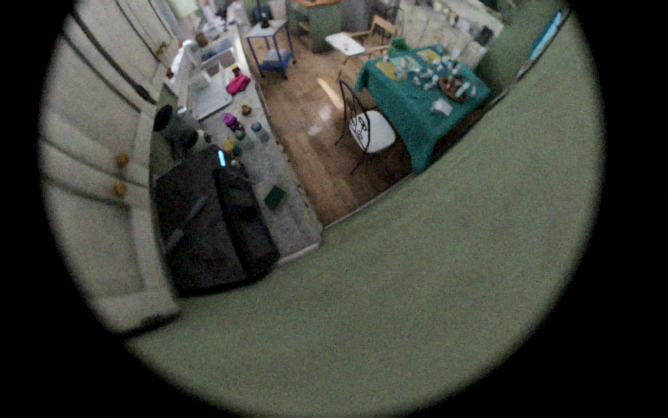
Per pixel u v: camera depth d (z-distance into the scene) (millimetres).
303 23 2423
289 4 2246
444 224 176
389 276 143
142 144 272
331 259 341
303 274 307
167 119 502
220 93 1047
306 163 1748
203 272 332
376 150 1291
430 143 1020
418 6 1894
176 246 361
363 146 1212
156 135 624
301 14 2343
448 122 1032
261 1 2788
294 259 517
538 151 90
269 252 517
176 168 494
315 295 177
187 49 1276
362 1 2049
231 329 108
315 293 184
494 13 1033
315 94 2165
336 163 1733
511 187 106
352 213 1422
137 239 154
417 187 630
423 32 2097
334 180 1654
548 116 96
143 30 293
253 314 154
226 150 729
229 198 470
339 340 69
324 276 245
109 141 162
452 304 52
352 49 1372
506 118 344
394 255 191
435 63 1346
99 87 133
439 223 191
